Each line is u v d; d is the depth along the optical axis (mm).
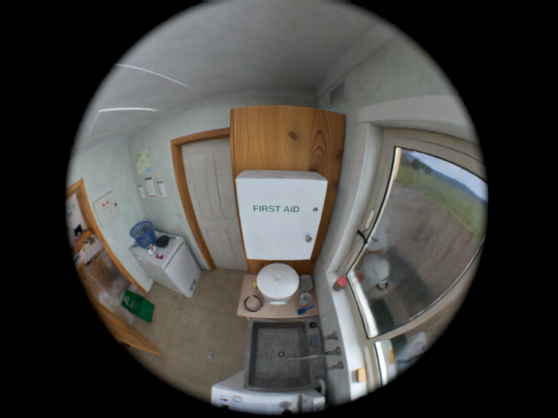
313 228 557
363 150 373
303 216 528
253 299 764
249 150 550
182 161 1092
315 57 309
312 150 549
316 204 502
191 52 174
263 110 468
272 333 672
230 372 390
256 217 530
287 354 482
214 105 817
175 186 1150
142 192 1167
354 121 412
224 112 857
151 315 658
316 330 541
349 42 140
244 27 120
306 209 513
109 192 581
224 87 633
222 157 1119
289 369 343
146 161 980
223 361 521
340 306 455
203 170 1169
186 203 1246
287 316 645
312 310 675
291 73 499
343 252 590
